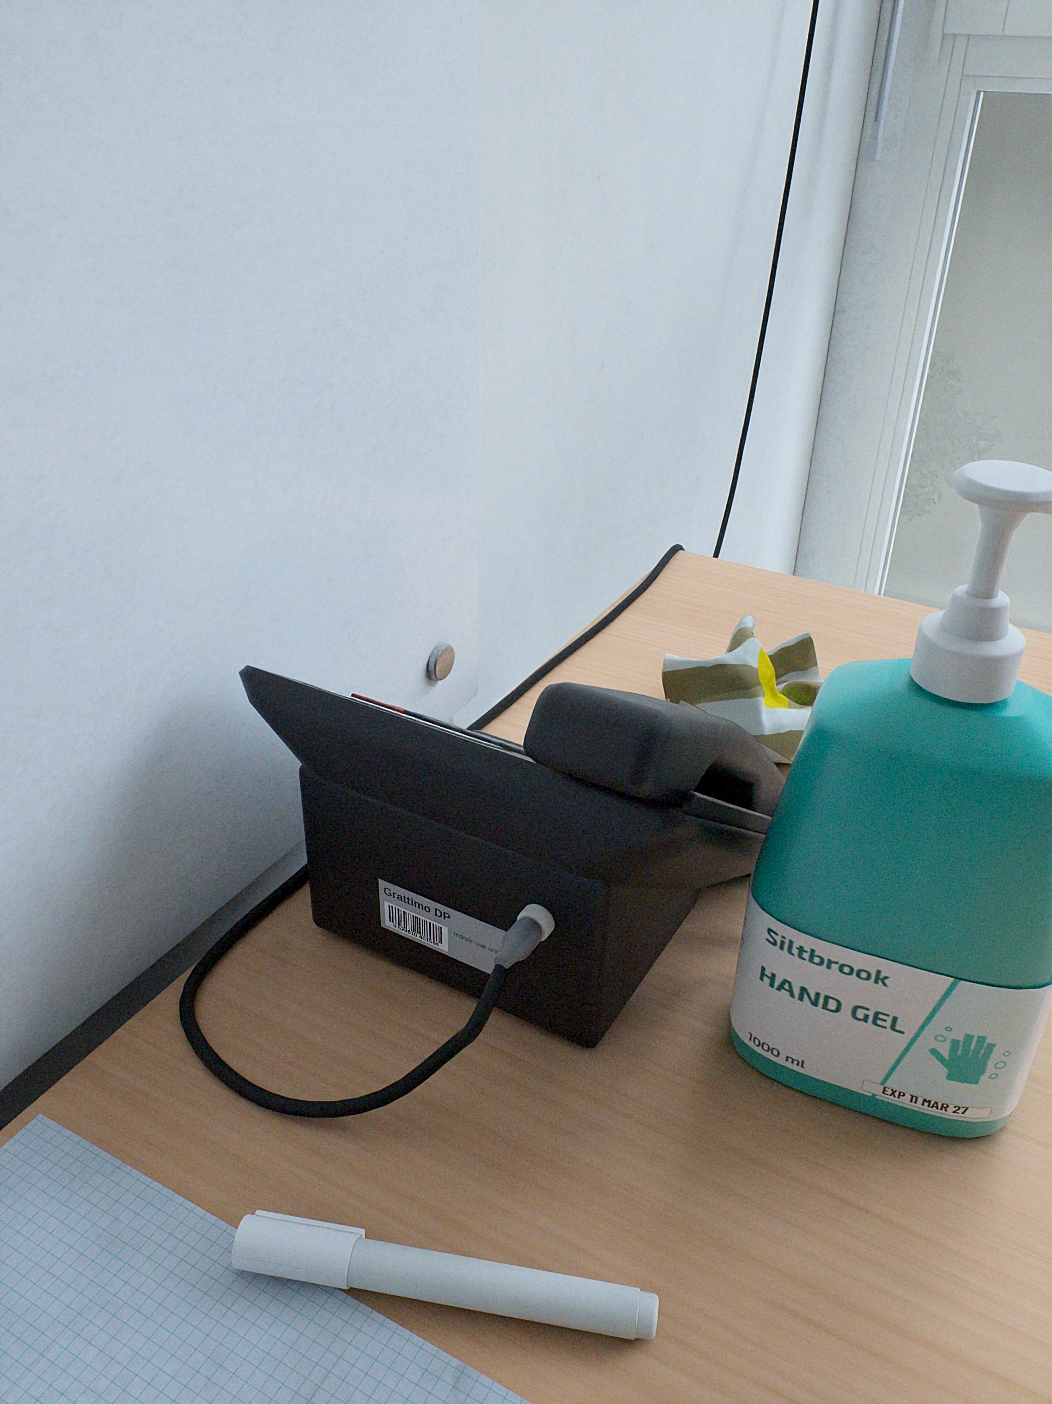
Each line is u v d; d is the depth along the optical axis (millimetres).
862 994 409
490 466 859
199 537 460
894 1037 412
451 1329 363
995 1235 396
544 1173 413
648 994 490
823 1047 428
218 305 435
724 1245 390
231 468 465
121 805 461
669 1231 394
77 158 365
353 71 466
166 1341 358
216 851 524
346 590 559
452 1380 349
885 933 394
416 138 513
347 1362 353
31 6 338
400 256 526
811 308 1485
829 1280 380
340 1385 347
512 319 830
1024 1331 367
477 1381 349
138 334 405
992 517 347
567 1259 385
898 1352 360
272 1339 359
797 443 1602
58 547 399
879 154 1339
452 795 428
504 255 797
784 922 413
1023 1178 416
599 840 400
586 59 823
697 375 1188
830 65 1295
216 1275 377
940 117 1419
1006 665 362
